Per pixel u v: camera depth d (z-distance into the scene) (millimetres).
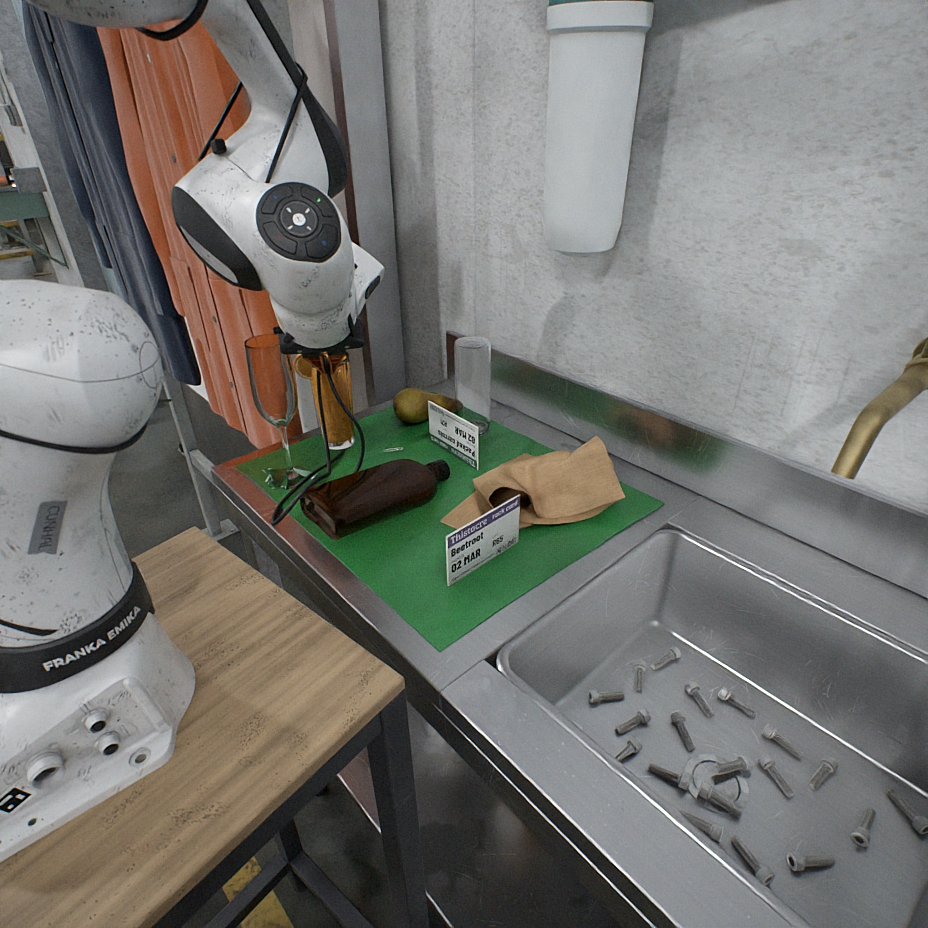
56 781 466
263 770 511
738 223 707
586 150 695
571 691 789
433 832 1112
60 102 1361
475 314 1111
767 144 655
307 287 541
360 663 603
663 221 774
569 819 493
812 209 646
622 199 745
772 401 754
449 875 1053
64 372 350
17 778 462
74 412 361
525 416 1081
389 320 1242
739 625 778
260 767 513
